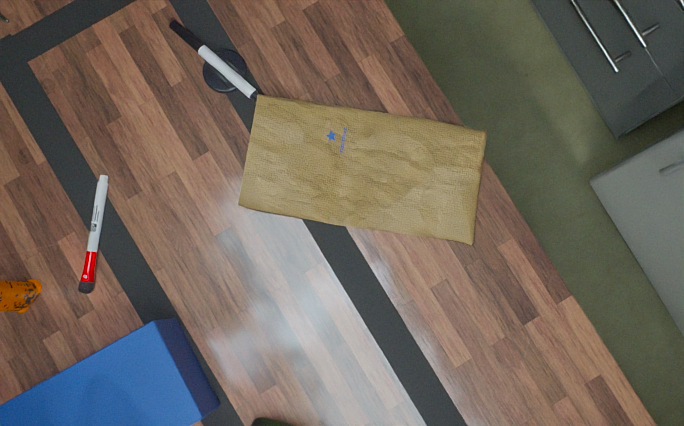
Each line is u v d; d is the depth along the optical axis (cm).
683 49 105.0
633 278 152.9
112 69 78.2
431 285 75.0
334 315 74.7
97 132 77.3
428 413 73.3
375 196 74.9
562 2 132.8
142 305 74.9
